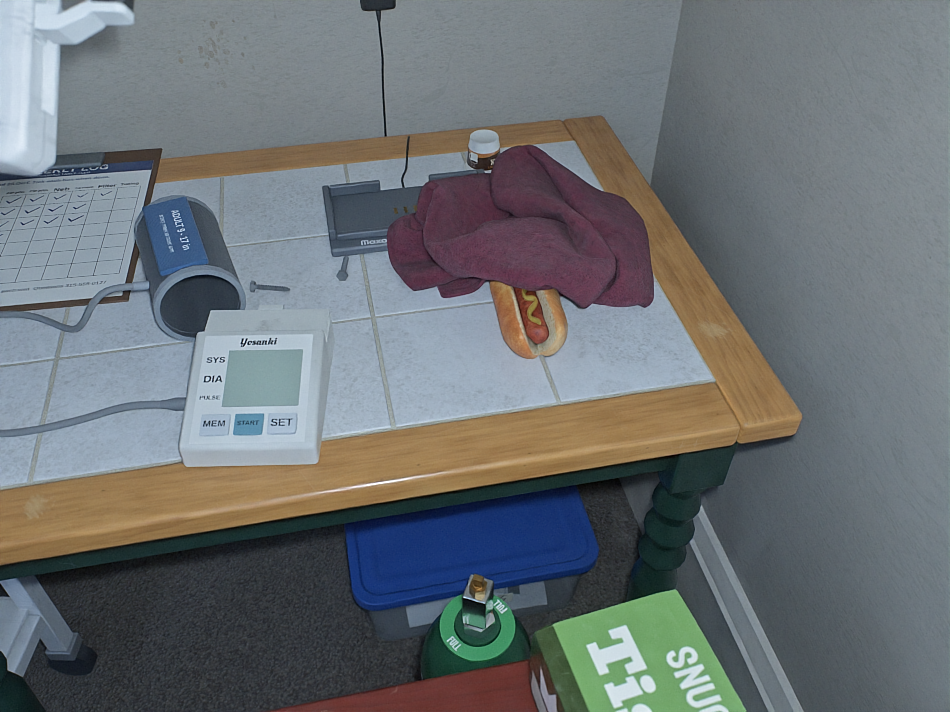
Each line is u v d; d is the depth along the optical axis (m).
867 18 0.776
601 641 0.598
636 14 1.141
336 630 1.421
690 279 0.916
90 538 0.682
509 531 1.370
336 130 1.168
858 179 0.822
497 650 0.751
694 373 0.810
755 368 0.815
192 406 0.725
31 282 0.902
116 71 1.052
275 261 0.937
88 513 0.688
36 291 0.891
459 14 1.092
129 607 1.450
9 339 0.842
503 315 0.821
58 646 1.284
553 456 0.737
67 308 0.879
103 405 0.777
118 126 1.101
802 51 0.884
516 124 1.167
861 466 0.883
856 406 0.877
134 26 1.020
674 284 0.909
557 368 0.814
